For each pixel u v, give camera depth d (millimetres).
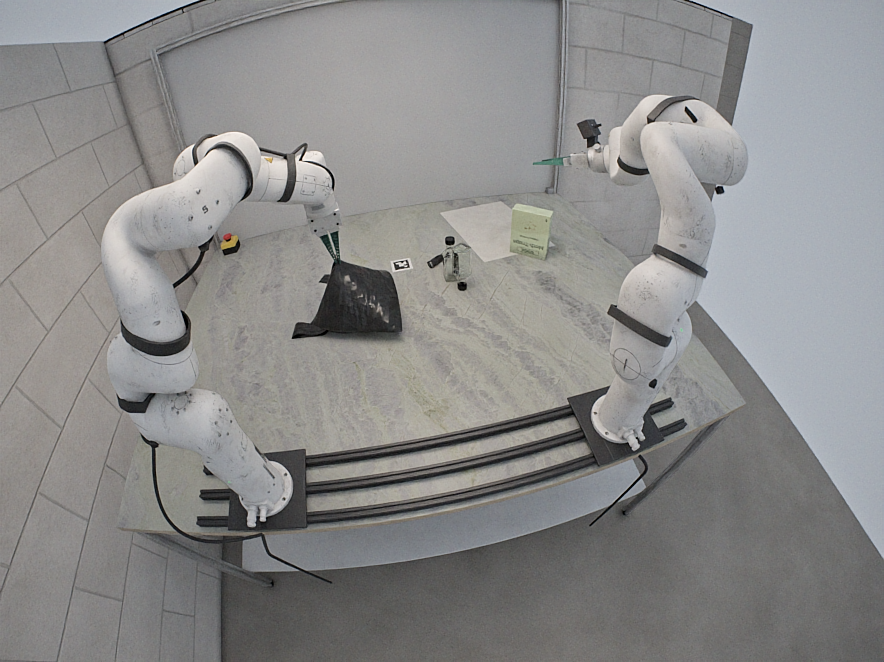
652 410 724
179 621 826
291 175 562
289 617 1104
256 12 859
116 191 988
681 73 1253
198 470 705
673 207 387
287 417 815
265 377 910
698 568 1065
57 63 581
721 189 399
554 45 1139
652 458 1508
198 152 386
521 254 1235
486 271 1176
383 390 861
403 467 713
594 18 1077
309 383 888
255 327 1060
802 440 1350
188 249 1508
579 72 1260
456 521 1216
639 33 1118
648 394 575
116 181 983
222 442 462
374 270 1037
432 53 1127
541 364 882
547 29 1088
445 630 1073
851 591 723
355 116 1258
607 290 1073
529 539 1326
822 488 1117
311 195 621
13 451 468
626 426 653
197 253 1537
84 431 734
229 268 1341
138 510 613
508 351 922
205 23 868
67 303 739
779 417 1497
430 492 669
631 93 1337
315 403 843
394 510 626
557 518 1179
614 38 1142
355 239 1393
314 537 1183
